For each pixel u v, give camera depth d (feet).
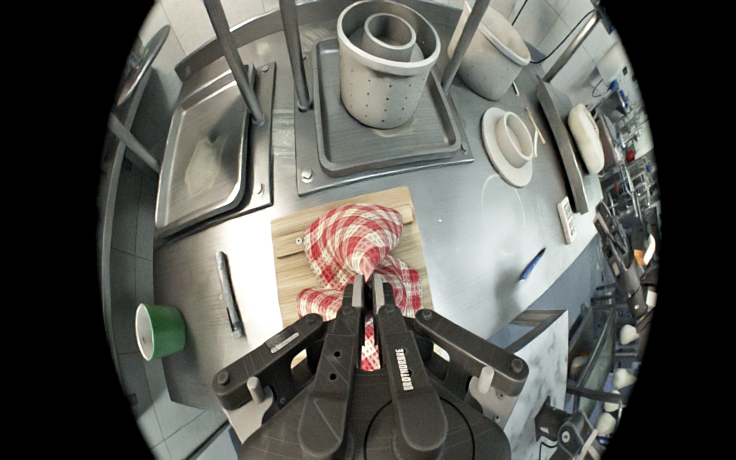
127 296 0.781
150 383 0.808
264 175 0.975
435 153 1.048
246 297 0.876
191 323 0.767
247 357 0.196
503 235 1.173
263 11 1.072
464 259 1.094
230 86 1.048
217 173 0.923
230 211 0.906
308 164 1.024
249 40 1.188
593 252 5.339
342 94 1.053
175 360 0.676
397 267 0.897
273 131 1.074
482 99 1.409
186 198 0.855
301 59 0.795
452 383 0.237
